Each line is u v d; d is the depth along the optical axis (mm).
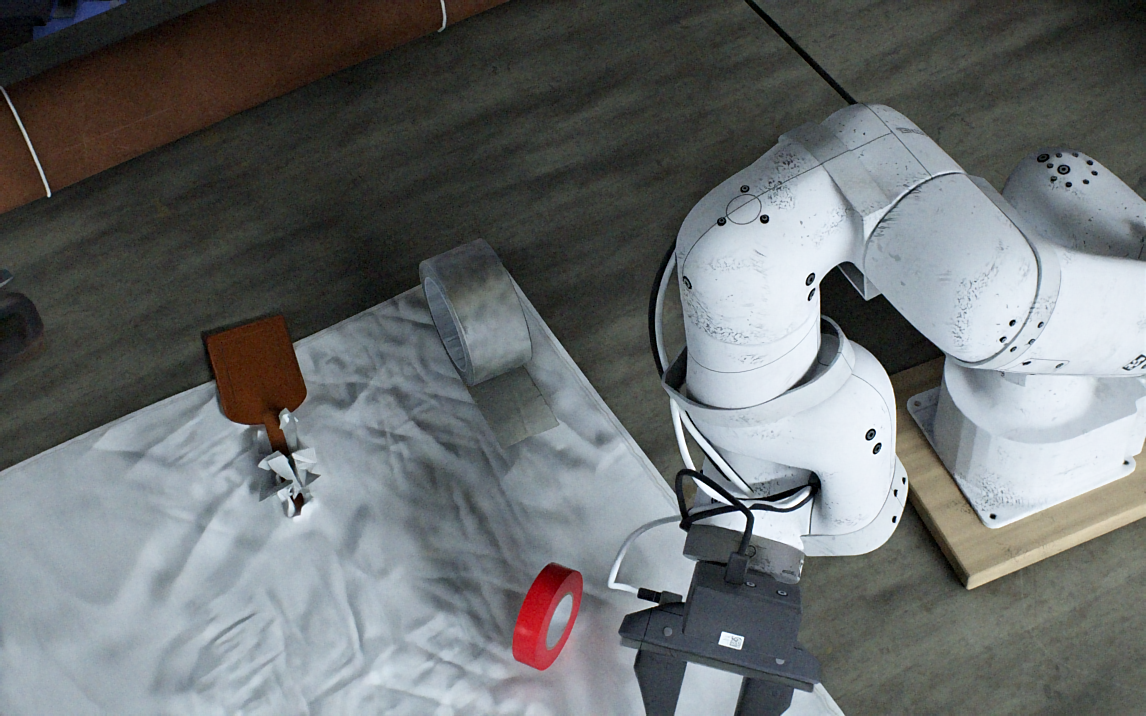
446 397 1429
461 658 1277
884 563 1306
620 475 1370
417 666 1275
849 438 1061
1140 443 1319
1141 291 1001
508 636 1286
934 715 1225
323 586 1323
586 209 1551
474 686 1262
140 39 1601
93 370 1471
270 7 1617
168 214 1580
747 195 982
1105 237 1096
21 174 1548
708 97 1631
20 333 1481
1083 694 1226
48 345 1492
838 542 1143
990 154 1563
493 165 1592
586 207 1552
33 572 1346
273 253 1542
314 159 1612
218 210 1579
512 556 1330
